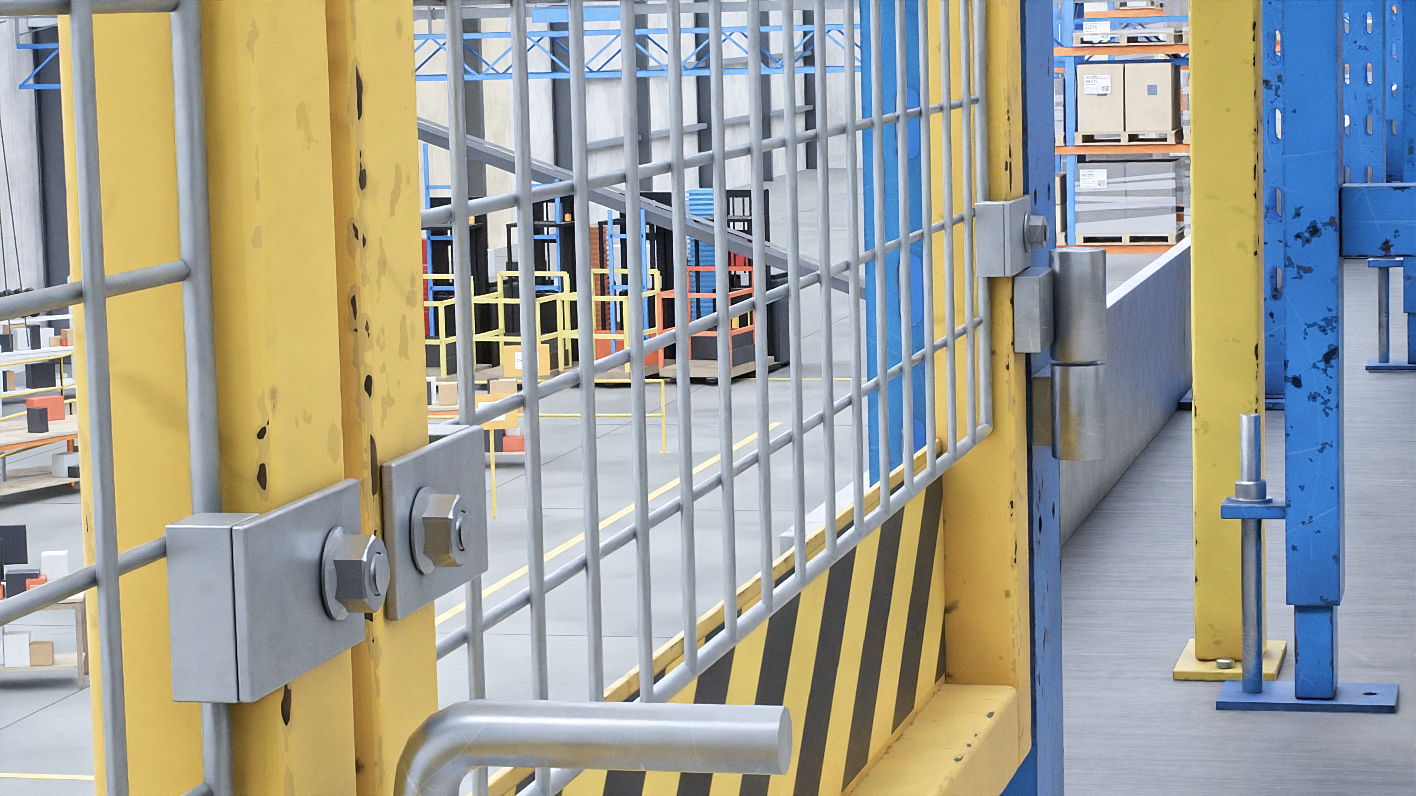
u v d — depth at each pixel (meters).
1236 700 1.916
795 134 1.093
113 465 0.570
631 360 0.907
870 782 1.327
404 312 0.690
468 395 0.762
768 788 1.166
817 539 1.246
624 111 0.899
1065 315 1.524
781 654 1.186
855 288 1.194
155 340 0.622
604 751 0.626
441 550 0.684
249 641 0.599
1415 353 3.550
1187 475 2.840
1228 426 2.005
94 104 0.562
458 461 0.714
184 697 0.603
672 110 0.946
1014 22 1.493
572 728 0.627
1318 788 1.722
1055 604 1.624
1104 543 2.502
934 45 1.483
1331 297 1.878
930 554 1.476
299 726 0.632
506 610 0.801
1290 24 1.866
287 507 0.618
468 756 0.633
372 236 0.671
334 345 0.650
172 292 0.620
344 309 0.668
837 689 1.281
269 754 0.627
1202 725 1.876
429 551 0.684
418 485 0.688
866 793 1.308
